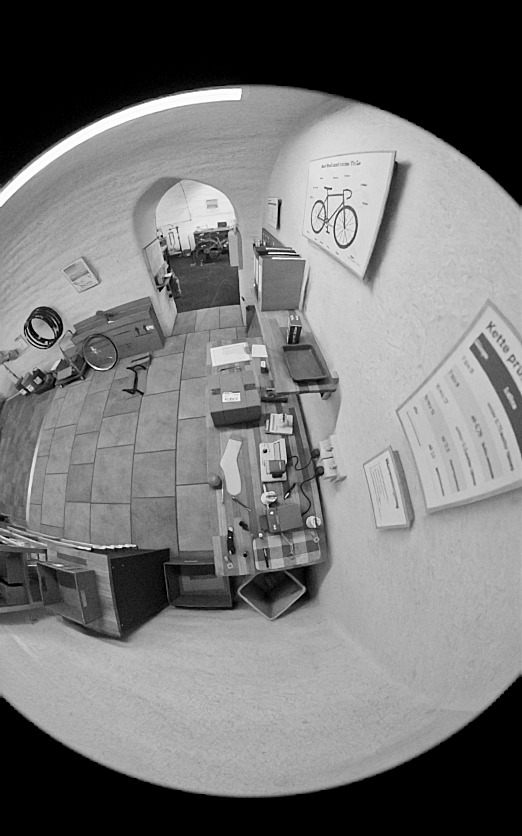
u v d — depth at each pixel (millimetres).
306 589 1571
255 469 1192
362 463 702
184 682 422
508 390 130
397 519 448
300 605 1291
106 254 1347
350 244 400
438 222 116
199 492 1965
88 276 1501
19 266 614
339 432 886
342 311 653
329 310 754
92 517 1818
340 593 872
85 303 1895
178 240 4393
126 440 2196
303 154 270
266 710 264
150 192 776
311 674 457
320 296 796
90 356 2535
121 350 2632
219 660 625
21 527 1570
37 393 2564
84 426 2290
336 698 266
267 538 1034
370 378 588
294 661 586
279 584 1555
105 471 2041
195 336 2884
